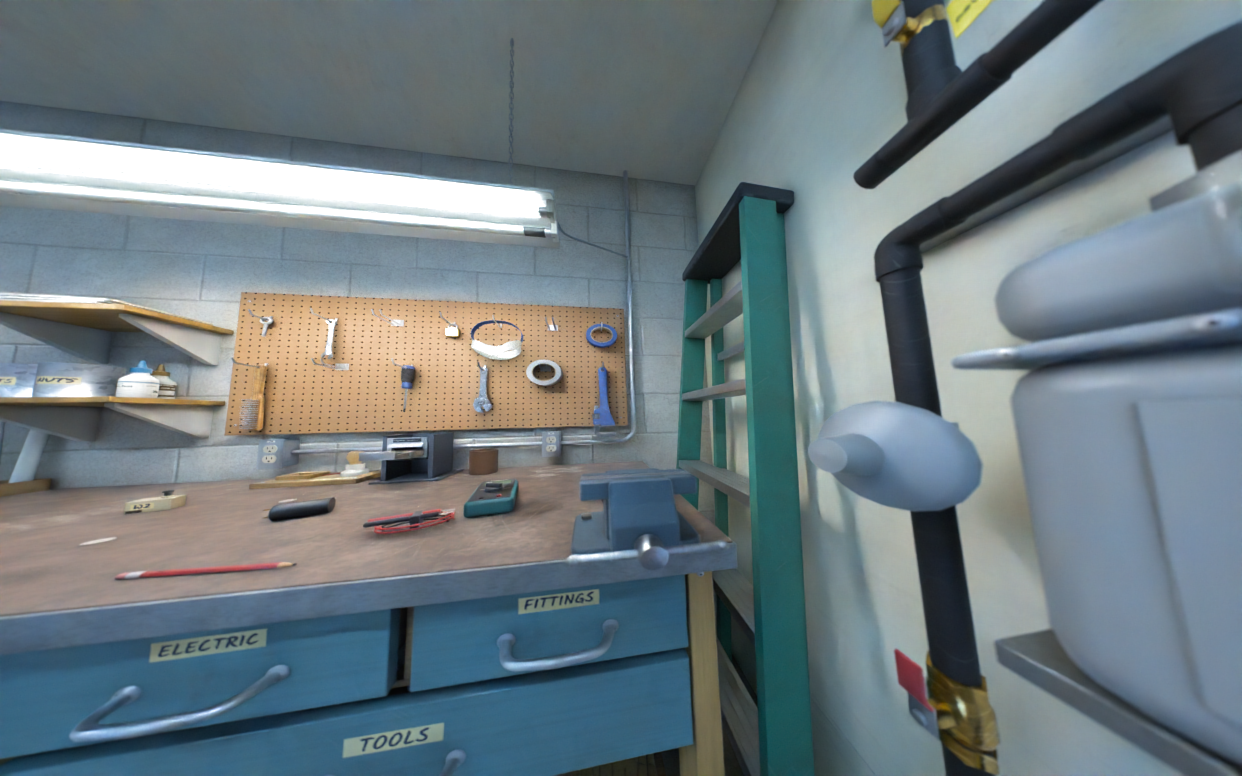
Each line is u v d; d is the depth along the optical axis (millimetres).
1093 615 135
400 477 758
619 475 340
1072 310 141
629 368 1021
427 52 718
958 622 251
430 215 656
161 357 801
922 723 245
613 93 817
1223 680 105
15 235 777
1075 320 141
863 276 451
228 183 522
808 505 576
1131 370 126
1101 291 131
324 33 679
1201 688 109
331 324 845
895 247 291
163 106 828
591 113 870
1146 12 220
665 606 357
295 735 284
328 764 286
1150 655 120
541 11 649
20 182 525
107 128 840
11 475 691
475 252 977
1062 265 143
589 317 996
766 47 681
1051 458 147
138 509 513
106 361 776
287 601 270
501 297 975
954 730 246
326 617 299
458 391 899
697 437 903
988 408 312
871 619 449
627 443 990
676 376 1048
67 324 720
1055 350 139
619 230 1075
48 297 623
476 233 703
